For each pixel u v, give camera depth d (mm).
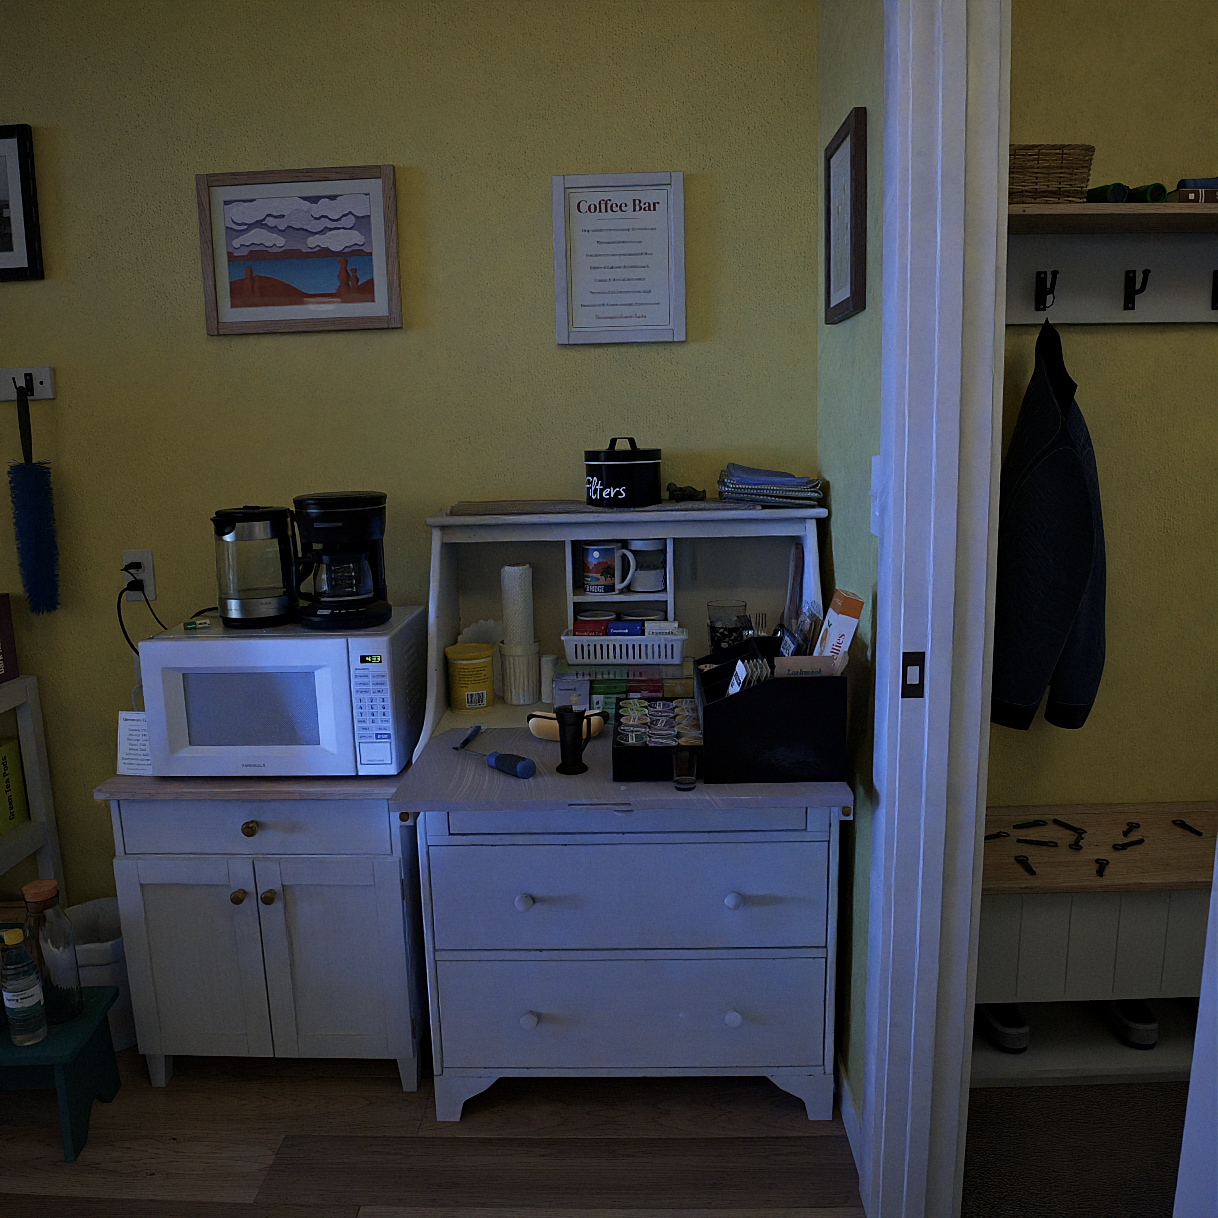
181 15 2027
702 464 2154
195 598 2239
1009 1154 1791
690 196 2060
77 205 2099
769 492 2003
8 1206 1704
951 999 1562
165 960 1971
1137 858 1950
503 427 2153
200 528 2211
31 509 2133
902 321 1394
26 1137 1884
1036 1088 1970
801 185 2049
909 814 1511
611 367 2125
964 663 1469
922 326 1389
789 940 1842
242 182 2060
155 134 2070
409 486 2181
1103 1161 1760
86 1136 1871
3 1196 1728
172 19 2029
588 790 1577
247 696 1893
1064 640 2038
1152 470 2125
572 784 1605
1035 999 1925
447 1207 1709
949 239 1358
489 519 2000
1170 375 2090
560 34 2013
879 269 1548
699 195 2059
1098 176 2026
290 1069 2099
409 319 2120
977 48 1324
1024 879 1881
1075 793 2253
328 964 1961
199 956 1967
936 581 1439
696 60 2014
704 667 1838
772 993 1861
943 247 1360
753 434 2139
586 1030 1886
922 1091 1580
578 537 2018
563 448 2157
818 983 1855
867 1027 1650
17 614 2259
